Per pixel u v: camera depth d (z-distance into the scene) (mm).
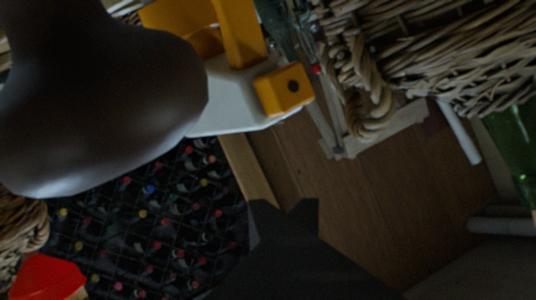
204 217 3702
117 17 1322
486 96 625
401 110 3128
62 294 1307
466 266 3789
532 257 3548
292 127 3603
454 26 542
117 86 70
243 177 420
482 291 3444
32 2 73
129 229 3742
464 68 584
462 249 3937
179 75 73
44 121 69
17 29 74
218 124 359
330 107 3044
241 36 333
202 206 3738
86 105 69
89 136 69
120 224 3762
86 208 3703
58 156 70
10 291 1329
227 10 328
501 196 4017
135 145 72
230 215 3723
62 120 69
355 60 581
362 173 3731
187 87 74
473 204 3965
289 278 65
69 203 3673
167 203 3627
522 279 3379
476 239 3969
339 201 3685
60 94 69
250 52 336
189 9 353
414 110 3157
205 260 3594
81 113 69
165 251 3655
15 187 74
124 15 1324
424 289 3746
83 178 72
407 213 3819
